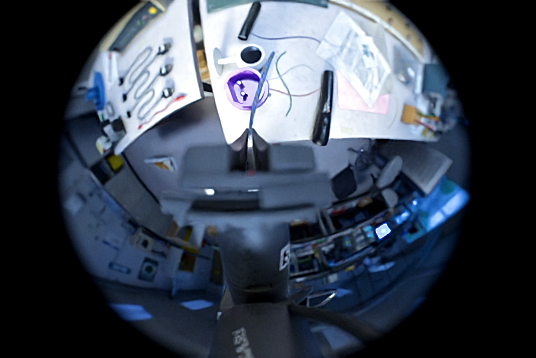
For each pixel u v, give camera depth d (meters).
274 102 0.231
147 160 0.881
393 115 0.201
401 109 0.172
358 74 0.151
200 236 1.680
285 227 0.058
